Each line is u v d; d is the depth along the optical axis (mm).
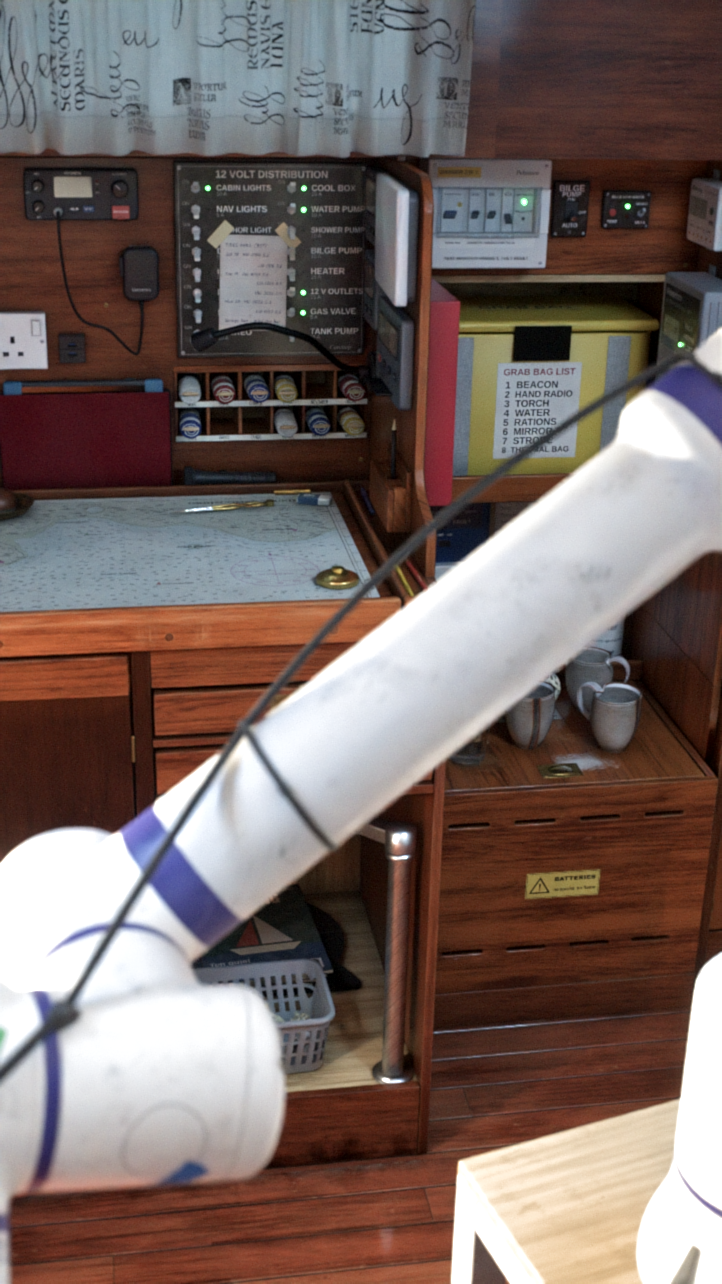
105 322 2479
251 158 2411
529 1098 2602
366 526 2370
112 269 2449
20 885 919
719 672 2675
